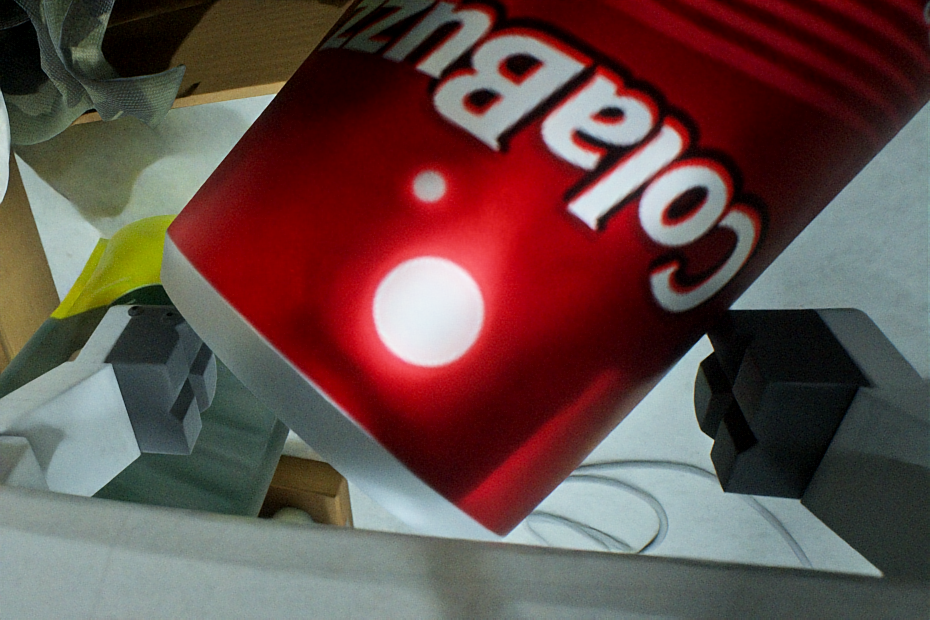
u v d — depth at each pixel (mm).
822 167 61
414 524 77
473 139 65
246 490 269
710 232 62
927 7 54
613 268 63
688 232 62
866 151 63
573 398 68
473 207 65
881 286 214
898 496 57
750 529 322
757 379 65
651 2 58
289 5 222
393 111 70
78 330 330
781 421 64
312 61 86
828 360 62
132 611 52
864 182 195
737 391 69
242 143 91
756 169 59
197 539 57
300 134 78
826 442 63
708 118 58
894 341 224
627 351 67
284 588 50
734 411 72
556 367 66
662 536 352
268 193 79
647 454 322
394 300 68
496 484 72
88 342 103
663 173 60
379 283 69
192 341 103
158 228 349
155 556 56
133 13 279
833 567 313
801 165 60
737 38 56
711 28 56
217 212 85
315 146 76
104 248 388
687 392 285
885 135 63
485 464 70
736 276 66
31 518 64
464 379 67
